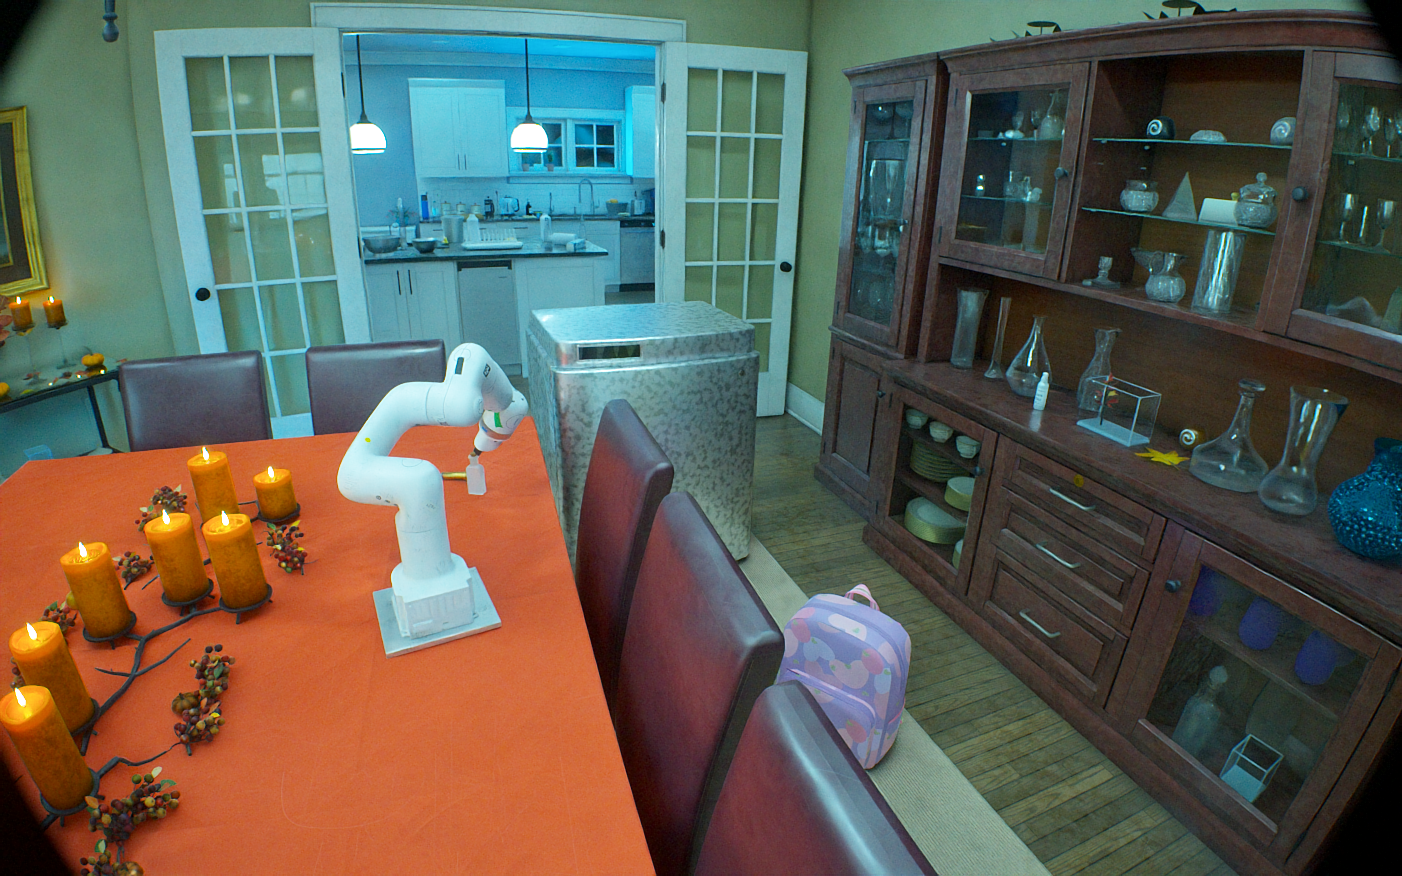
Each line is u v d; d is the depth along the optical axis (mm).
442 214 7689
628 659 1146
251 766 830
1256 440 1733
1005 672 2130
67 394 2659
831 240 3750
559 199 8259
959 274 2553
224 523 1085
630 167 8212
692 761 857
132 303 2870
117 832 675
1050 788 1693
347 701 960
